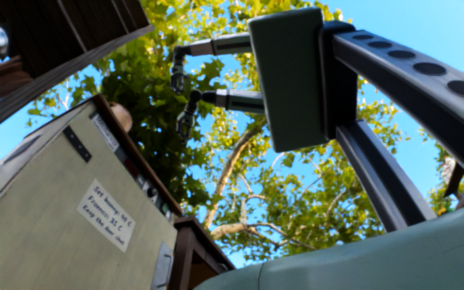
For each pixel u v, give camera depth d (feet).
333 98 2.652
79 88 7.242
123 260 1.809
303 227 17.662
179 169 9.627
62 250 1.279
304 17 2.345
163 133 8.371
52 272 1.139
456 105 0.784
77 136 1.737
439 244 0.340
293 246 20.836
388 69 1.310
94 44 3.039
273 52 2.592
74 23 2.835
